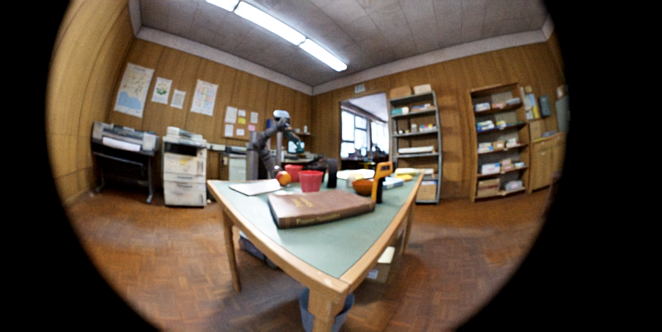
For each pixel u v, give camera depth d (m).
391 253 0.766
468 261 0.349
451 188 1.730
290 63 3.426
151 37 1.695
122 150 1.074
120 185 1.056
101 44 0.581
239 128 2.930
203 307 0.240
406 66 2.769
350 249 0.214
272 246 0.222
